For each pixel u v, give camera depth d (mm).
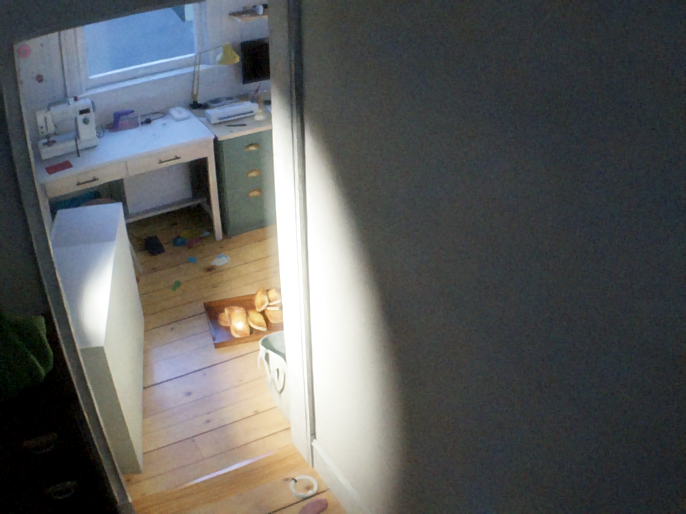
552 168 1291
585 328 1324
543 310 1426
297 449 3134
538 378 1498
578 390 1386
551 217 1331
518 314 1506
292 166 2285
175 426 3235
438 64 1508
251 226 4719
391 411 2210
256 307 3972
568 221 1291
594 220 1229
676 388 1136
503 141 1395
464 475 1903
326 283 2381
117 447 2860
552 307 1398
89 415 2301
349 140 1964
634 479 1281
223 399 3403
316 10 1918
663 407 1174
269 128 4376
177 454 3085
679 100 981
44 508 1849
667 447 1181
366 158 1908
